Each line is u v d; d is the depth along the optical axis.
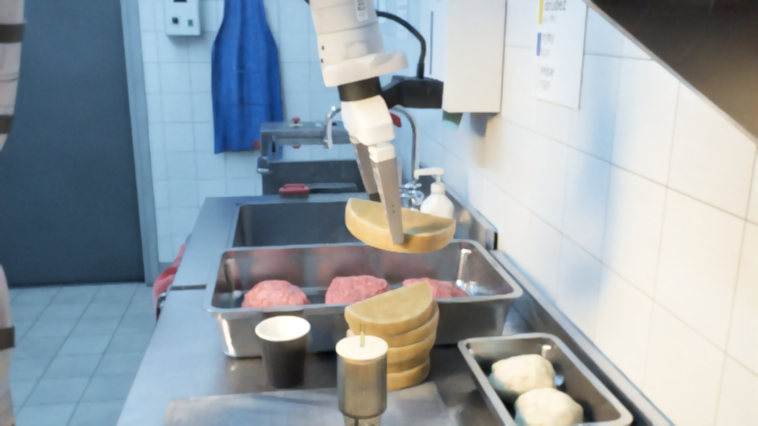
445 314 1.151
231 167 3.707
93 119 3.635
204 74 3.562
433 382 1.067
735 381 0.749
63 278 3.834
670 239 0.866
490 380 1.003
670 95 0.855
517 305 1.337
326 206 2.160
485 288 1.312
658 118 0.884
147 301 3.618
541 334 1.086
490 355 1.070
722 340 0.769
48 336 3.209
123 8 3.422
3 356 0.710
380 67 0.722
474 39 1.448
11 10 0.582
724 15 0.590
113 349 3.085
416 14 2.362
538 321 1.230
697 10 0.586
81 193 3.727
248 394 1.030
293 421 0.960
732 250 0.747
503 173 1.501
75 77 3.569
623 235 0.984
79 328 3.295
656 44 0.589
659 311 0.896
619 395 0.940
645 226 0.924
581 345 1.061
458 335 1.172
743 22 0.594
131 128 3.675
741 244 0.734
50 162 3.662
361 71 0.718
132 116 3.562
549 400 0.903
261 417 0.970
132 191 3.762
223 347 1.128
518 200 1.412
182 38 3.501
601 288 1.057
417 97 0.782
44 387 2.761
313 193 2.393
